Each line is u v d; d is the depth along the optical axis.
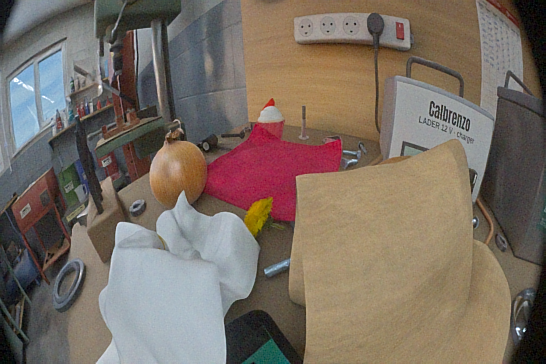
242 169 0.276
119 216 0.137
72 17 0.598
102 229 0.119
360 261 0.050
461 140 0.114
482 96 0.115
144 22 0.448
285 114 0.486
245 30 0.453
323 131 0.428
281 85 0.459
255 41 0.450
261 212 0.148
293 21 0.364
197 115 0.782
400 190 0.060
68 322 0.051
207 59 0.615
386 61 0.273
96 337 0.059
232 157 0.319
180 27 0.644
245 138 0.419
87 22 0.848
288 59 0.417
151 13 0.415
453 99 0.109
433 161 0.061
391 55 0.260
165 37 0.528
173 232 0.133
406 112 0.165
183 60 0.711
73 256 0.114
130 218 0.187
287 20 0.372
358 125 0.370
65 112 0.968
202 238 0.150
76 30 0.742
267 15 0.395
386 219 0.054
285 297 0.109
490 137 0.070
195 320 0.051
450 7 0.104
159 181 0.158
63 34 0.574
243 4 0.417
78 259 0.106
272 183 0.233
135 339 0.050
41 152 0.677
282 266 0.121
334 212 0.066
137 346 0.050
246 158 0.311
